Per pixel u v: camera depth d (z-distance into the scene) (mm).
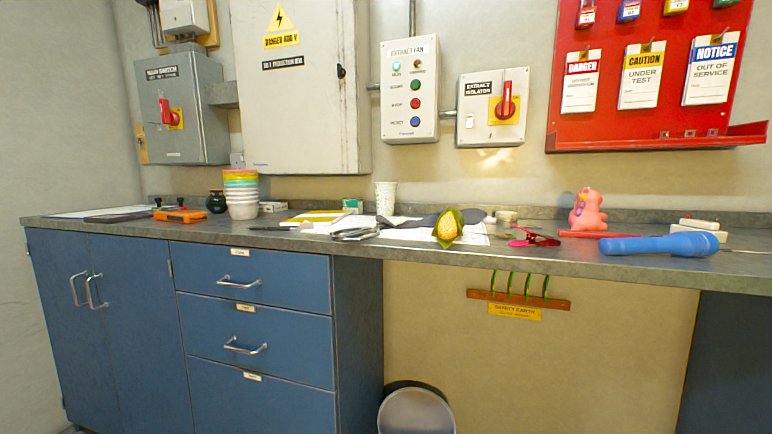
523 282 851
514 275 856
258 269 652
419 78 738
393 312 1005
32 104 975
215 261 691
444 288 932
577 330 827
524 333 875
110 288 841
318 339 632
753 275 382
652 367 784
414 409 935
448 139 850
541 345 866
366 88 853
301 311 638
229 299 702
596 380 834
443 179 874
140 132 1230
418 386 1024
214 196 934
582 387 849
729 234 605
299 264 614
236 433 772
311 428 683
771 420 554
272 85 859
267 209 972
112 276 828
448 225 515
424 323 975
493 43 773
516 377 906
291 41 815
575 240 566
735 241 550
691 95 647
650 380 791
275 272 638
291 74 833
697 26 641
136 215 921
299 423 693
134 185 1274
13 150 939
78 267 874
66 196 1063
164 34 1053
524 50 753
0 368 932
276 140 887
